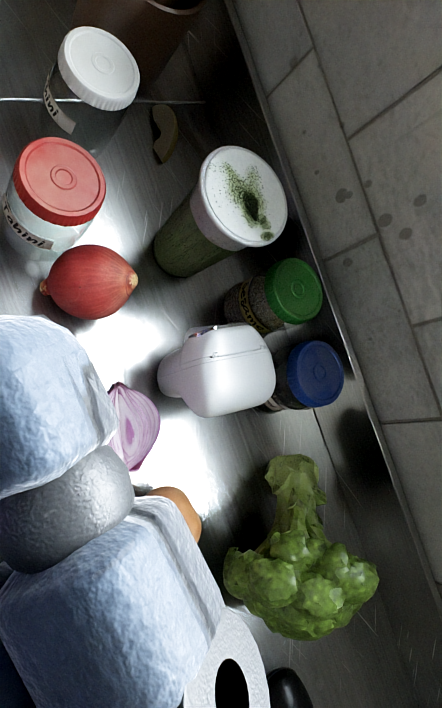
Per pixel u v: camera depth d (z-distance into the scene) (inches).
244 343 17.24
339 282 21.13
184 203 17.57
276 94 20.83
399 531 21.92
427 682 23.43
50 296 17.97
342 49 17.76
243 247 17.51
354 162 18.82
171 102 22.73
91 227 19.35
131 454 16.76
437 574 21.61
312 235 21.29
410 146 16.79
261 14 20.22
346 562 16.48
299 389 18.64
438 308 17.75
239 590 17.78
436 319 18.01
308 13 18.44
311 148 20.20
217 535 20.01
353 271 20.35
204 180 15.62
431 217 16.94
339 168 19.39
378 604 24.24
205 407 16.56
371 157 18.10
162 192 21.52
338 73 18.17
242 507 20.91
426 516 21.12
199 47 23.01
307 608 16.15
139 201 20.79
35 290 17.70
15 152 18.20
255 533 21.04
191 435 20.17
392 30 16.12
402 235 18.03
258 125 21.45
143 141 21.44
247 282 20.62
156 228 21.02
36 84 19.14
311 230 21.32
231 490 20.76
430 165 16.43
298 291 19.48
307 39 18.81
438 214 16.71
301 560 16.72
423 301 18.15
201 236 17.14
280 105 20.84
